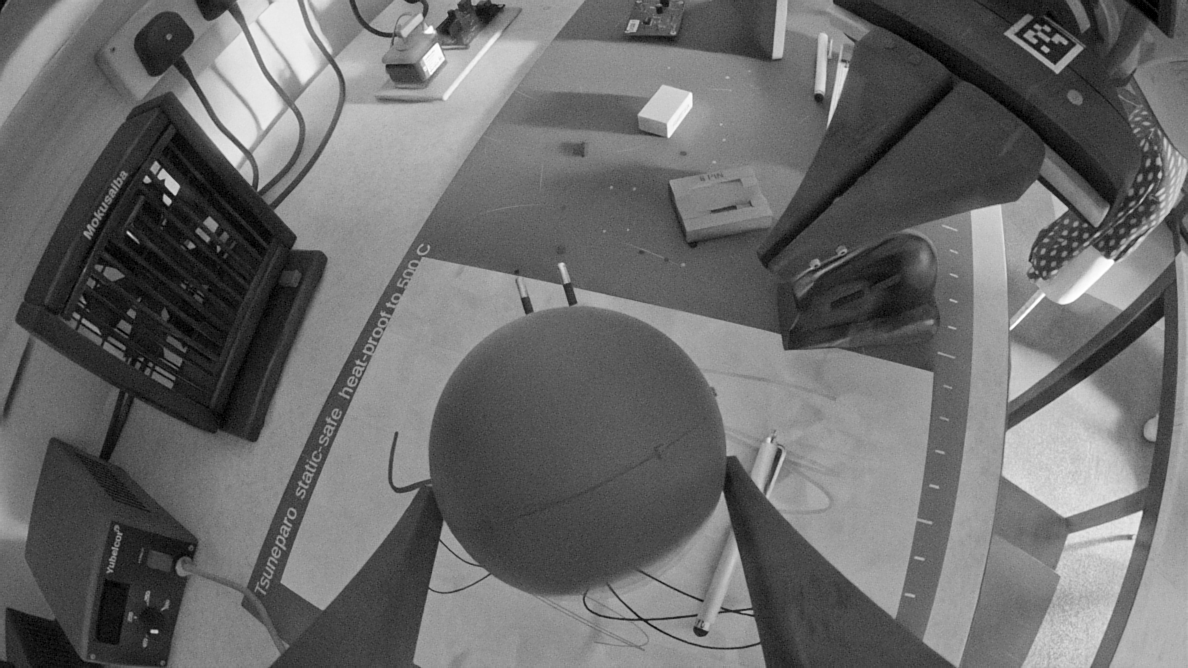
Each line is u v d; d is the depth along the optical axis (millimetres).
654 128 370
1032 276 715
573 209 354
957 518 232
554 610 245
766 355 288
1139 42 93
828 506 247
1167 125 131
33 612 254
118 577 208
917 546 229
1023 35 114
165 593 245
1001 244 297
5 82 169
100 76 256
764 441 260
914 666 68
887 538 233
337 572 266
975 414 254
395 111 446
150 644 226
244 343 315
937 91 139
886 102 145
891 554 229
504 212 362
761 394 279
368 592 101
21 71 184
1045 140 119
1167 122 130
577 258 336
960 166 128
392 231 375
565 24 466
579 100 406
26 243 235
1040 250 676
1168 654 151
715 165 354
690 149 364
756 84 389
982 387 260
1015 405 644
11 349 235
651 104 370
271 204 411
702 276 317
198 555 283
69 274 173
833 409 268
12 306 232
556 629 240
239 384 317
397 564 110
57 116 229
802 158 348
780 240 161
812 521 245
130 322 220
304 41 496
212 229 427
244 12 373
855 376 274
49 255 176
